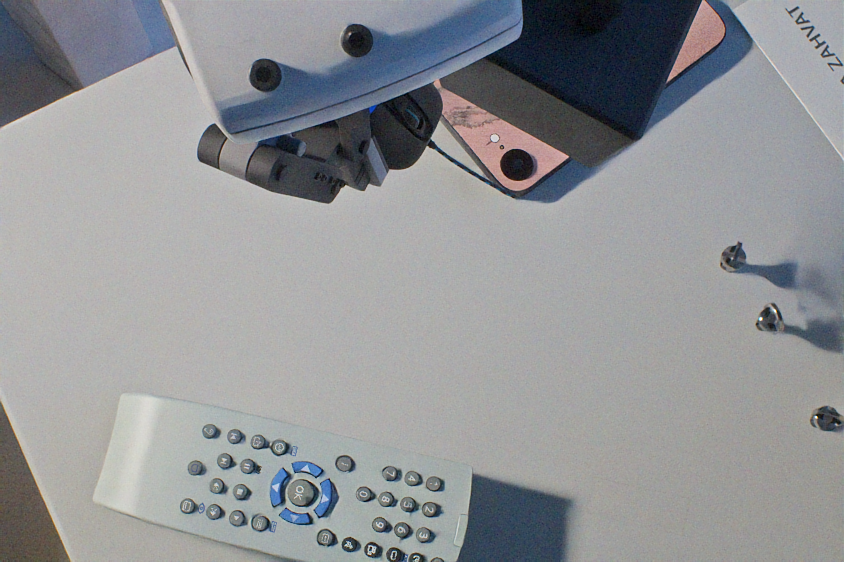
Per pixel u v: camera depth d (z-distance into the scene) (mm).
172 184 521
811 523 494
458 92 271
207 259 513
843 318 517
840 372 510
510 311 512
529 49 245
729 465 499
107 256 512
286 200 521
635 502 494
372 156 382
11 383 497
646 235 523
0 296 506
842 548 492
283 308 509
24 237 512
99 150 523
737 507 495
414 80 209
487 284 515
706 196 528
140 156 523
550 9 248
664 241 522
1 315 504
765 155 534
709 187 529
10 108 1293
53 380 498
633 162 531
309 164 328
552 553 487
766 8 551
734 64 545
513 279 516
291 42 200
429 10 199
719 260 521
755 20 550
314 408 499
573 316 512
